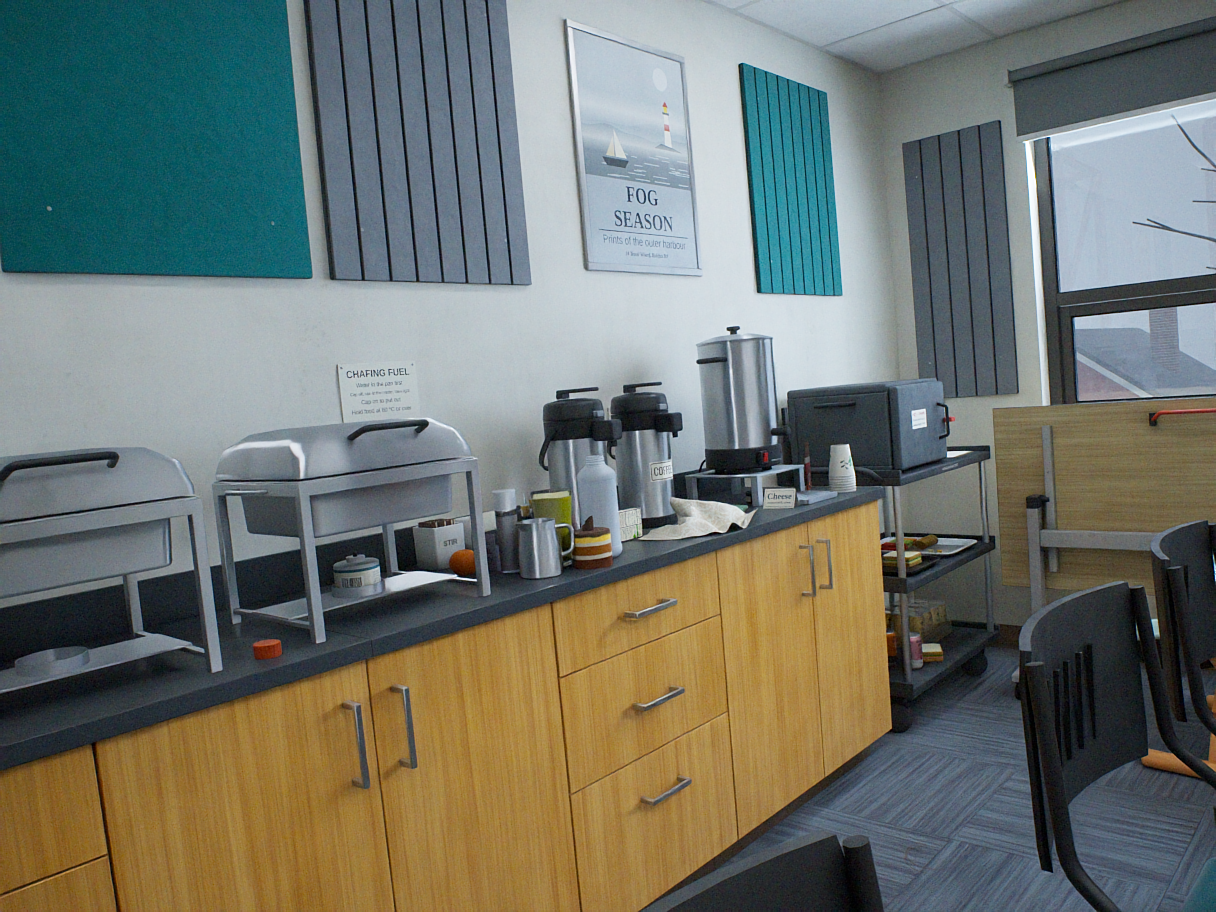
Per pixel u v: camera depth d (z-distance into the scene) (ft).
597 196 8.810
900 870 7.409
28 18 5.231
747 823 7.592
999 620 12.933
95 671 4.728
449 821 5.376
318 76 6.621
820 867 2.318
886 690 9.447
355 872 4.912
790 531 8.142
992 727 10.136
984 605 13.055
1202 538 5.907
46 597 5.325
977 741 9.802
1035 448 11.308
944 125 12.680
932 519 13.437
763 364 8.948
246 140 6.215
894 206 13.295
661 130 9.538
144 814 4.123
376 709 5.033
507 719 5.718
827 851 2.324
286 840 4.627
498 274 7.845
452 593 5.967
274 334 6.413
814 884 2.314
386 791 5.067
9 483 3.913
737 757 7.501
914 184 13.001
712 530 7.334
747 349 8.874
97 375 5.557
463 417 7.620
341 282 6.807
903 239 13.262
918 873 7.336
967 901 6.873
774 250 11.004
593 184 8.772
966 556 11.071
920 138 12.926
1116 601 4.531
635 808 6.576
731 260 10.453
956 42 12.127
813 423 10.658
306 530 4.905
